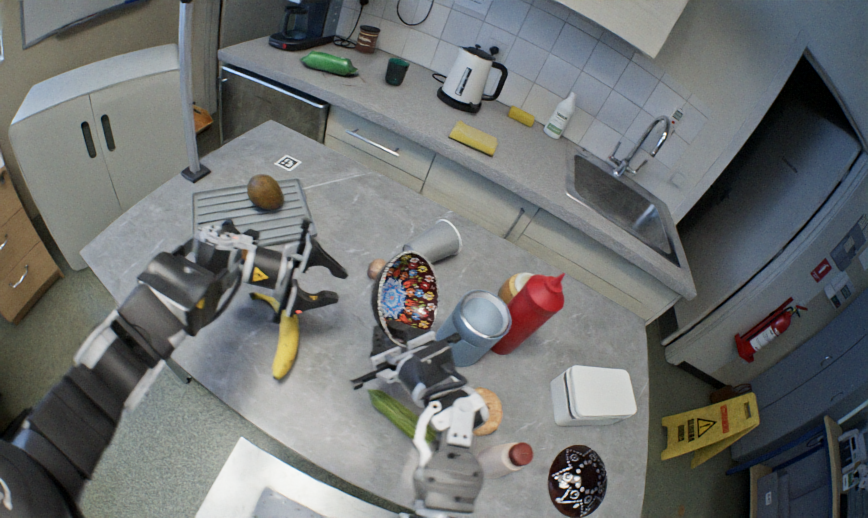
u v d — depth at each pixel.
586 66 1.169
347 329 0.602
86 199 0.894
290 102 1.052
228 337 0.505
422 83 1.258
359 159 1.158
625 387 0.613
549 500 0.480
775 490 0.961
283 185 0.776
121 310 0.233
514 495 0.476
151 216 0.585
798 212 1.163
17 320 0.674
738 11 0.727
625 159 1.302
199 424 0.940
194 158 0.675
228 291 0.560
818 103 1.176
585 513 0.458
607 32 0.861
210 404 1.010
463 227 0.904
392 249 0.770
